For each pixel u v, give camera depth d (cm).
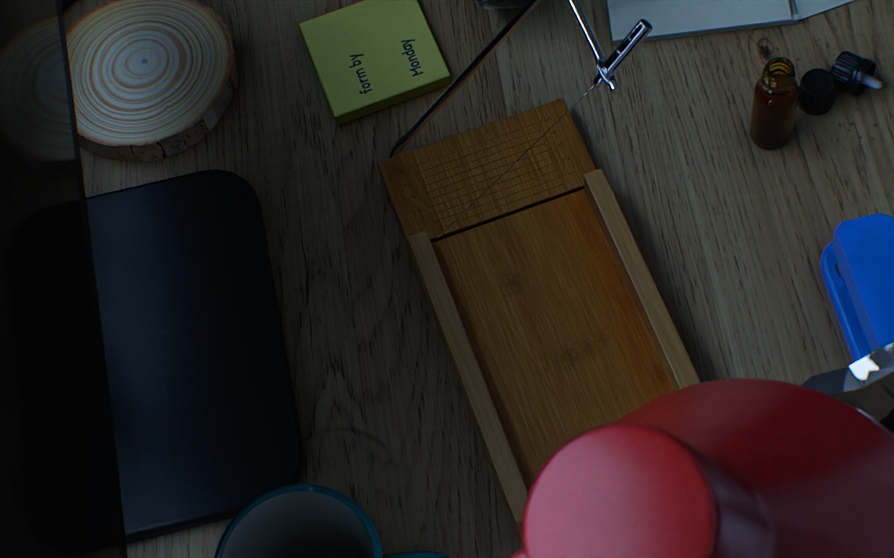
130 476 87.7
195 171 97.7
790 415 46.5
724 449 43.6
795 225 92.1
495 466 83.6
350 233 94.7
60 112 83.0
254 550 80.3
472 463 87.4
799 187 93.2
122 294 92.9
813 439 45.5
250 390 89.3
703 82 97.1
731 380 49.4
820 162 93.8
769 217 92.5
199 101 97.8
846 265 85.2
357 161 96.9
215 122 98.9
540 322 89.0
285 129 98.5
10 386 62.2
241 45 101.7
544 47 99.4
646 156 95.1
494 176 93.6
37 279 70.2
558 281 90.1
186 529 87.2
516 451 85.7
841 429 46.5
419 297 92.3
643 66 98.0
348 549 84.6
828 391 63.5
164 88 98.5
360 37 99.8
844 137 94.4
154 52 99.9
